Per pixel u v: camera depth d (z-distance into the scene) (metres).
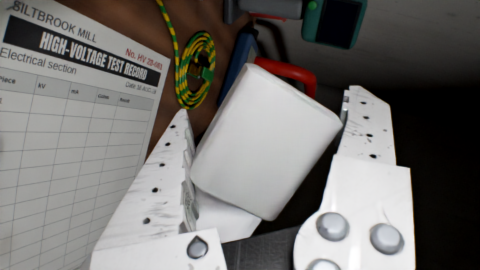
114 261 0.052
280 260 0.054
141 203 0.071
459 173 1.389
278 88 0.080
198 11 0.367
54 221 0.231
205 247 0.054
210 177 0.089
